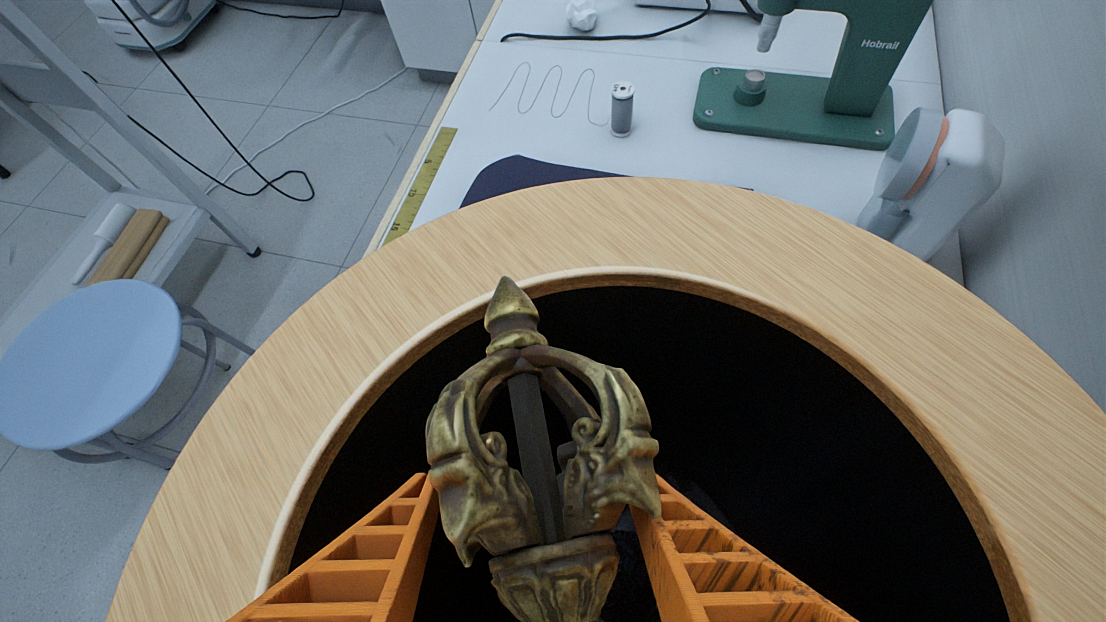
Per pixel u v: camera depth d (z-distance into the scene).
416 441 0.253
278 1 2.160
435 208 0.574
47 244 1.625
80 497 1.229
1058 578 0.107
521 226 0.167
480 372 0.081
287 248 1.542
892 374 0.131
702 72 0.646
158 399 1.337
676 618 0.066
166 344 0.884
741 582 0.071
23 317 1.213
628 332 0.260
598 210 0.167
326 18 2.097
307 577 0.066
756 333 0.222
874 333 0.137
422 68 1.745
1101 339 0.326
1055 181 0.393
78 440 0.814
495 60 0.689
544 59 0.682
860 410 0.203
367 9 2.083
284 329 0.156
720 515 0.391
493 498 0.072
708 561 0.070
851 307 0.141
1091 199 0.355
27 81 1.089
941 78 0.611
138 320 0.910
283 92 1.893
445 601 0.320
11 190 1.756
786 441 0.263
